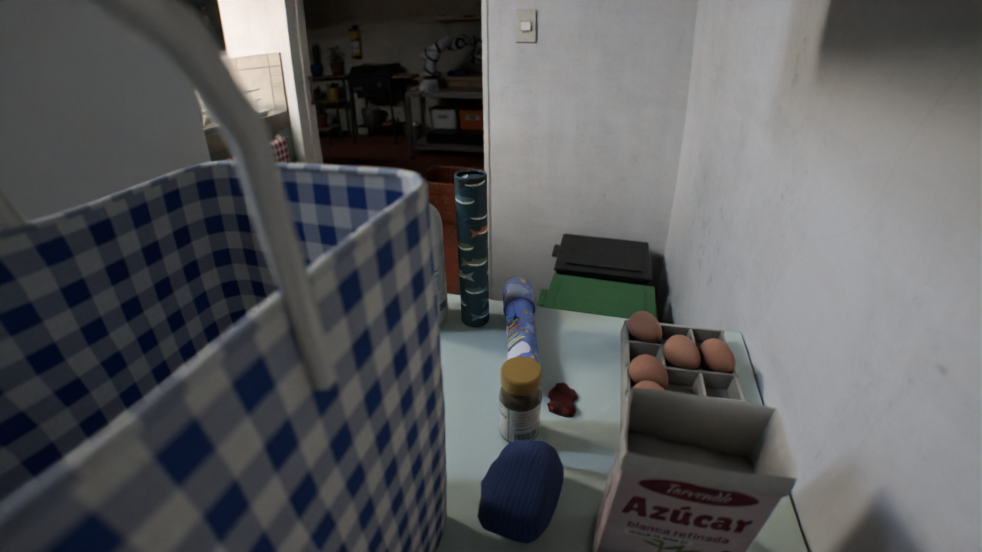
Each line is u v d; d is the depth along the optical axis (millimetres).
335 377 164
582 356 620
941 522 236
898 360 283
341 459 182
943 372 245
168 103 973
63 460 236
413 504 274
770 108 609
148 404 95
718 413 313
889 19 329
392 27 4764
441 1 4490
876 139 336
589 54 1421
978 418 222
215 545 115
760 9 659
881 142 329
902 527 260
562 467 416
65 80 749
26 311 211
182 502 104
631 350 607
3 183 685
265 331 134
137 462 92
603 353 624
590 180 1625
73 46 754
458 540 381
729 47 862
